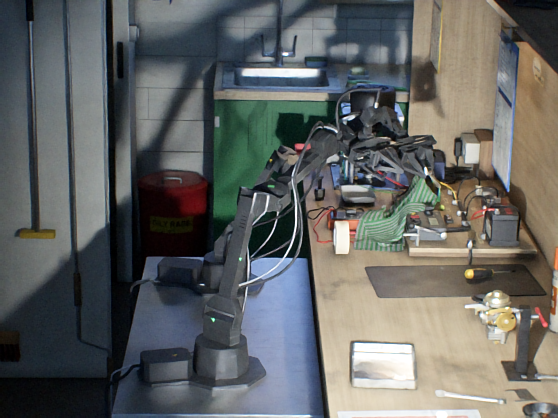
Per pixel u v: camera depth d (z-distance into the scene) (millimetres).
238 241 3409
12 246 5164
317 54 6402
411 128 4766
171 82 6428
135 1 6320
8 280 5201
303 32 6372
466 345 3327
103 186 5107
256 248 6046
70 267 5192
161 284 4020
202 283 4020
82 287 5216
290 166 3820
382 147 3559
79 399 5141
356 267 3824
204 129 6495
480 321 3158
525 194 4203
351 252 3940
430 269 3815
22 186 5100
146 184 6235
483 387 3106
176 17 6344
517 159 4334
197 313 3829
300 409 3276
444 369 3193
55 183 5100
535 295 3651
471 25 4671
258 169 5946
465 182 4625
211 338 3440
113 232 6626
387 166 3524
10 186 5099
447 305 3570
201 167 6546
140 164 6535
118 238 6234
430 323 3452
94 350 5288
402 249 3958
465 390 3089
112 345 5616
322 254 3919
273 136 5906
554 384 3131
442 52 4695
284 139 5911
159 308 3858
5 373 5305
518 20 3268
